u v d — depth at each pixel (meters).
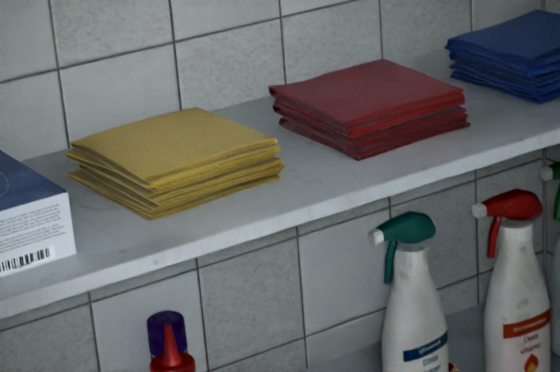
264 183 1.533
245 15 1.765
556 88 1.711
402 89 1.652
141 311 1.806
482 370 1.932
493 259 2.110
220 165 1.491
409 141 1.612
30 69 1.633
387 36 1.890
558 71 1.712
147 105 1.727
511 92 1.743
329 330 1.980
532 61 1.693
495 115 1.684
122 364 1.813
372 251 1.981
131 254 1.387
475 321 2.064
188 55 1.738
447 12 1.933
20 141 1.651
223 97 1.782
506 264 1.788
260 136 1.536
